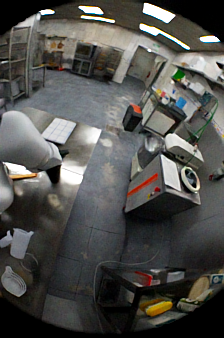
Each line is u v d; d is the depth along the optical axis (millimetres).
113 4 808
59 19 2002
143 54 6180
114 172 1722
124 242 1196
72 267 878
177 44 1936
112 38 2880
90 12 1400
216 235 739
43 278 277
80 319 347
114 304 604
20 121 115
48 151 229
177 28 992
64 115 2112
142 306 268
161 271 877
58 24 2234
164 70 3554
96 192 1459
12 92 1677
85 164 648
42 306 185
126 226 1320
